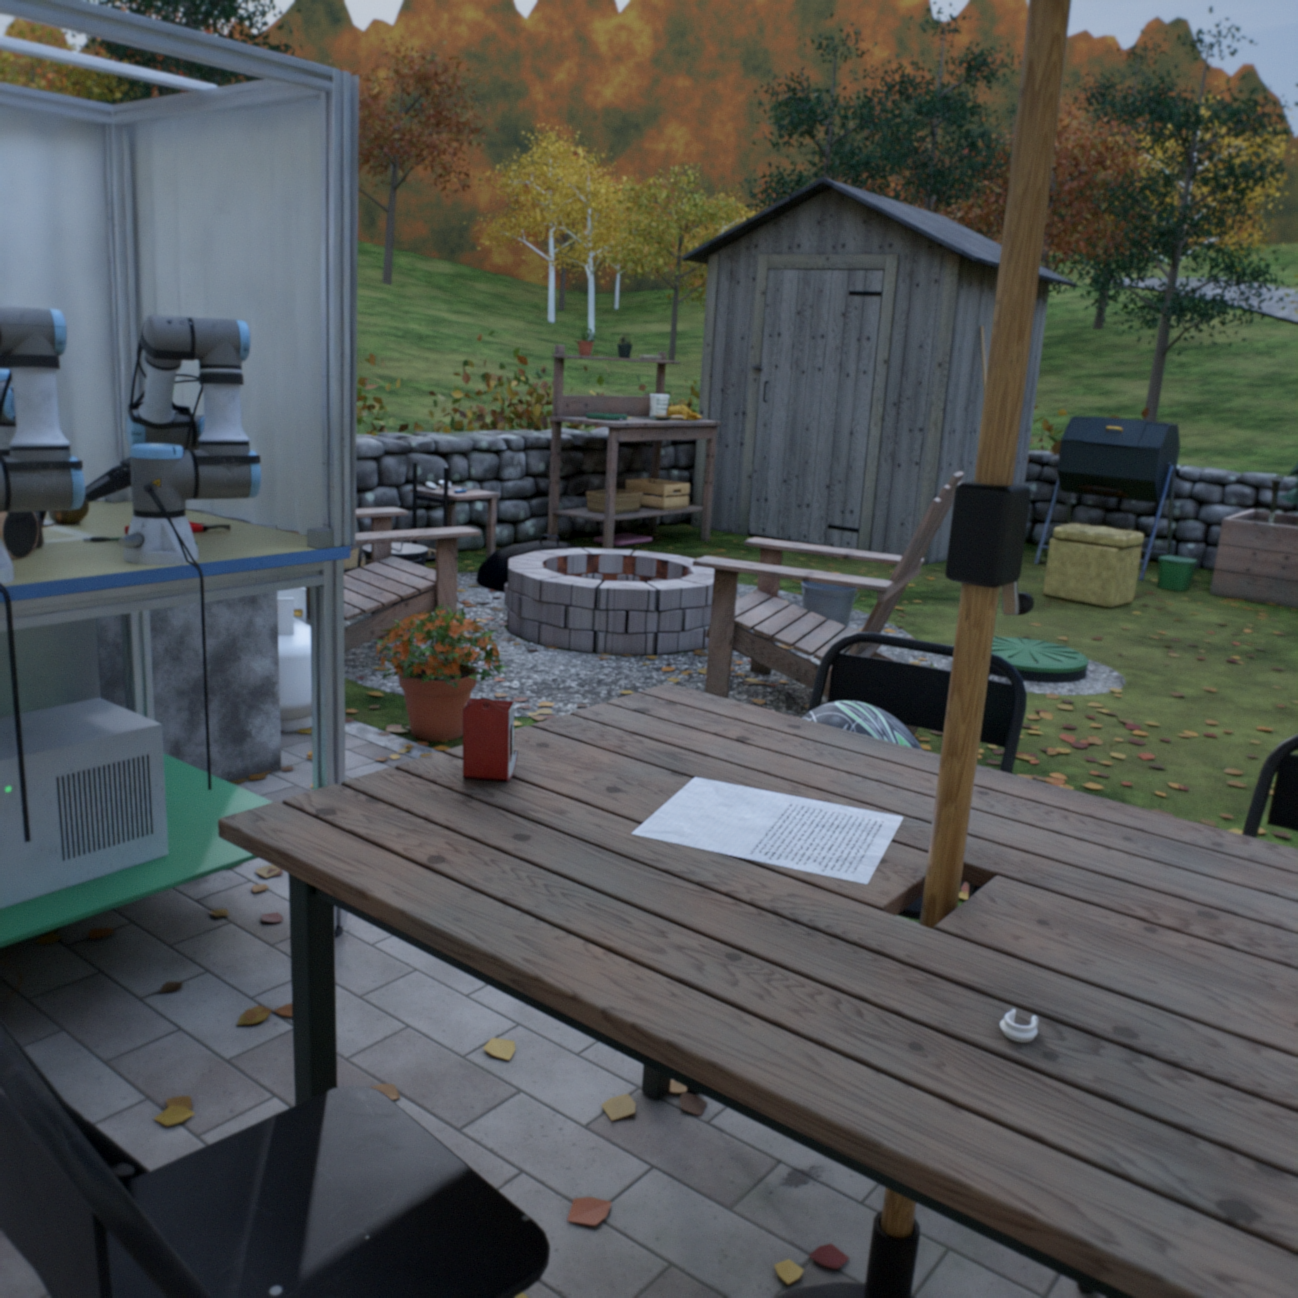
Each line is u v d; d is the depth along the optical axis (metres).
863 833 1.392
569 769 1.549
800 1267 1.672
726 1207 1.792
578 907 1.165
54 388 1.858
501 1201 1.143
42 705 2.862
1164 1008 1.039
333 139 2.140
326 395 2.267
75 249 2.613
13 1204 0.816
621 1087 2.076
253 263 2.424
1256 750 4.265
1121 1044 0.979
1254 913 1.236
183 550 2.020
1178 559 7.547
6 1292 1.537
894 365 7.881
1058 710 4.637
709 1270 1.663
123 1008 2.217
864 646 4.379
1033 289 1.088
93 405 2.710
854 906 1.202
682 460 9.045
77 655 2.910
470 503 7.404
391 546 5.102
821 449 8.303
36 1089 0.750
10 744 2.117
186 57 1.910
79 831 2.182
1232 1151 0.848
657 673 4.820
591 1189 1.814
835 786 1.545
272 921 2.577
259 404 2.490
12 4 1.659
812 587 5.552
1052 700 4.778
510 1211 1.130
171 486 2.046
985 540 1.130
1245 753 4.222
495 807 1.416
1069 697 4.839
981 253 7.636
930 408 7.772
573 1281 1.628
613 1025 0.980
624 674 4.776
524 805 1.417
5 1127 0.799
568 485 8.087
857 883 1.256
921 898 1.865
